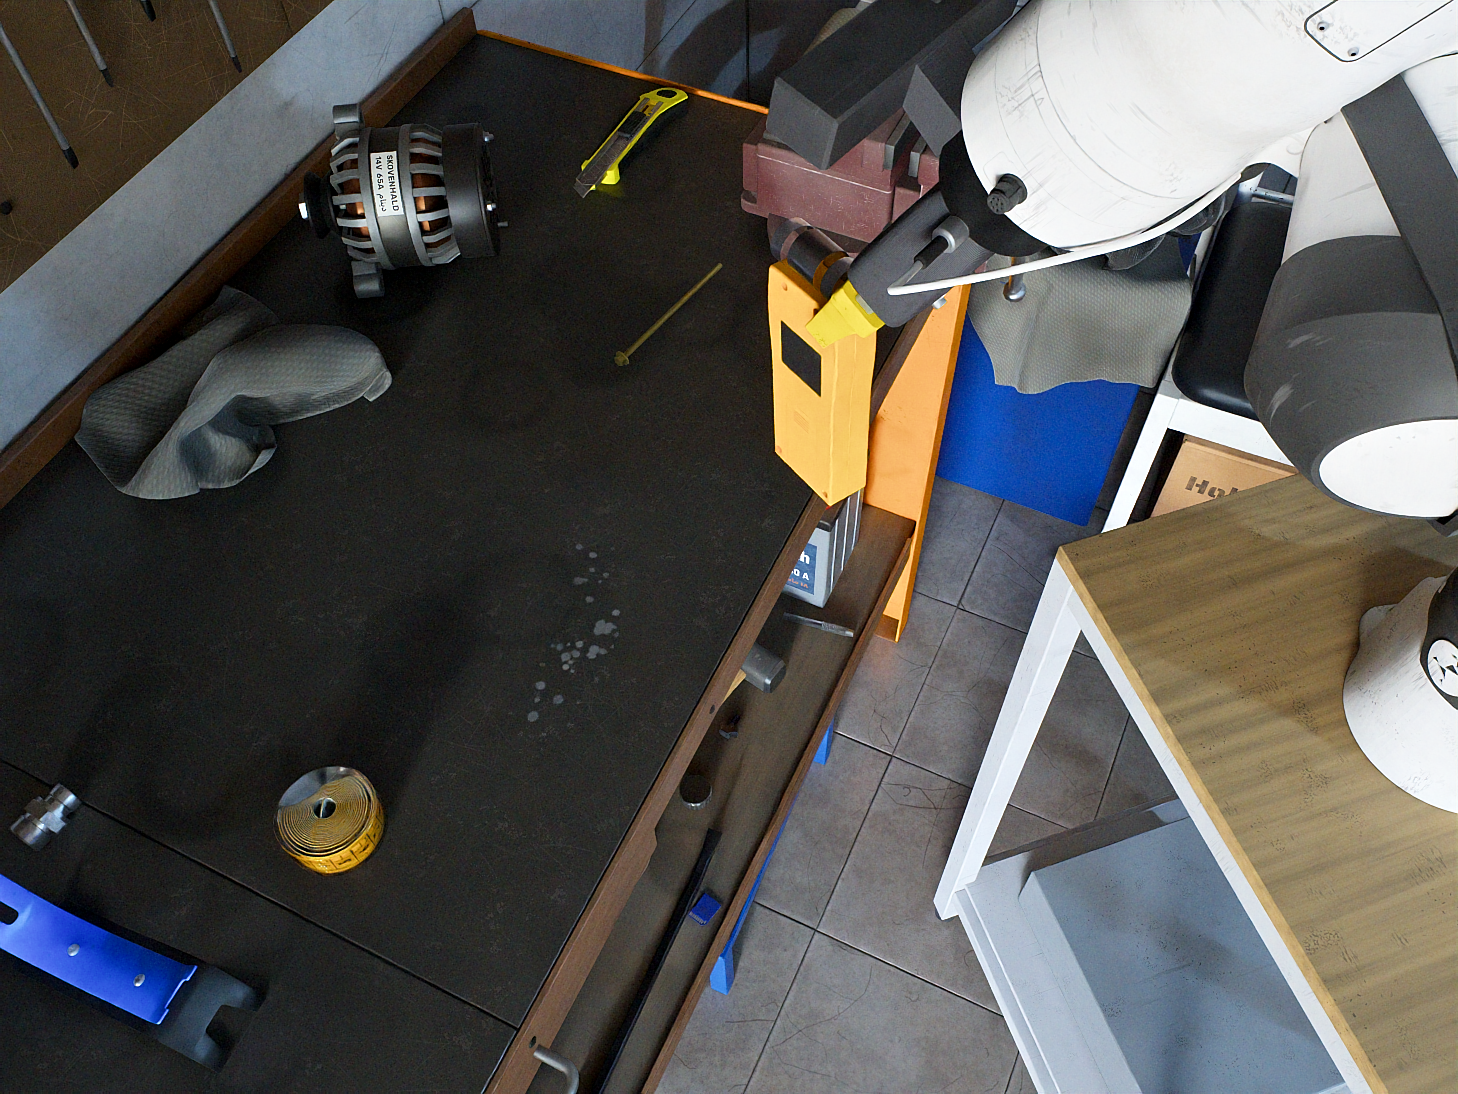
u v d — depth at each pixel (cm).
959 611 192.9
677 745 86.5
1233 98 34.5
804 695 154.7
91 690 90.0
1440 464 33.2
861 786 176.5
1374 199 34.1
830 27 166.9
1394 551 94.2
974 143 42.4
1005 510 203.8
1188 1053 131.6
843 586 163.9
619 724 87.6
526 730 87.5
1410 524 95.6
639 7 172.4
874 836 172.2
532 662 90.6
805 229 112.9
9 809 84.9
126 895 81.2
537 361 107.8
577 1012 133.4
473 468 101.1
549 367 107.3
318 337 102.4
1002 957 147.7
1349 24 31.3
